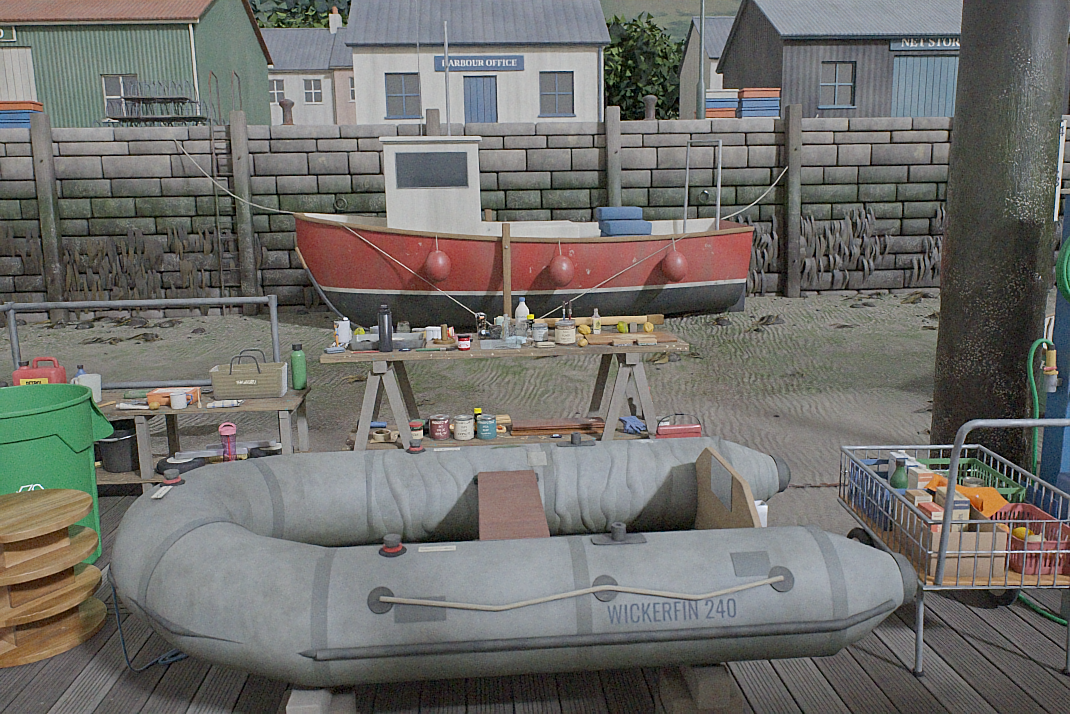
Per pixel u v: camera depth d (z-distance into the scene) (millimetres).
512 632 2097
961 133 3514
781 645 2175
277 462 2941
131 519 2439
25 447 3350
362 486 2991
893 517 2924
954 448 2439
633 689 2660
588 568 2162
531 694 2645
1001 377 3527
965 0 3473
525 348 4425
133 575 2277
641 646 2136
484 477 2948
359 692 2675
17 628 2939
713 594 2125
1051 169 3399
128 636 3059
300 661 2072
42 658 2909
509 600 2107
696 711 2287
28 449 3358
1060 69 3333
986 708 2524
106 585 3487
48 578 3021
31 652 2909
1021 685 2639
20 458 3345
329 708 2273
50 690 2721
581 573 2150
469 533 3070
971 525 2812
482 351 4373
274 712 2576
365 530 3010
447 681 2726
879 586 2223
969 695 2592
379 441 4581
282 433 4461
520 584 2128
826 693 2618
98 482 4423
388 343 4383
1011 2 3289
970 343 3563
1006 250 3433
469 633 2089
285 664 2086
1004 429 3561
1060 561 2637
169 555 2240
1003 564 2596
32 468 3378
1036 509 2857
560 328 4476
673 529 3180
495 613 2096
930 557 2610
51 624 3047
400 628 2077
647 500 3059
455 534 3068
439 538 3087
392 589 2107
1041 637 2927
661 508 3072
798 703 2571
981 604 3173
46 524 2884
